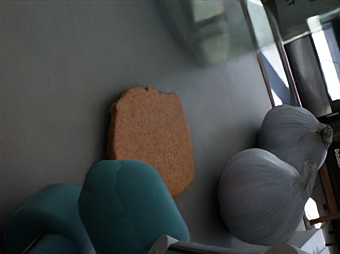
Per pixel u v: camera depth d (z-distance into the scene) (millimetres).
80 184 170
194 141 248
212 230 239
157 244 106
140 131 198
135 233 112
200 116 262
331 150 3298
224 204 239
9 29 160
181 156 221
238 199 229
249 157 240
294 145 297
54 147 164
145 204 115
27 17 169
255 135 322
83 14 198
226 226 246
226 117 290
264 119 318
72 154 170
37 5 175
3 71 153
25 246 128
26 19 168
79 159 173
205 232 233
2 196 140
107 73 201
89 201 117
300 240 311
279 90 3550
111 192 115
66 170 166
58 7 185
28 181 150
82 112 181
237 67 328
